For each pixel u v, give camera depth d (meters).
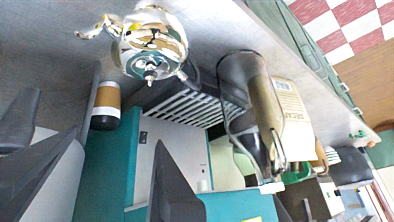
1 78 0.429
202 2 0.358
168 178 0.131
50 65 0.421
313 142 0.547
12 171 0.100
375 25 1.953
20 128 0.200
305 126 0.544
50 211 0.253
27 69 0.420
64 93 0.493
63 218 0.273
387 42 2.230
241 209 0.378
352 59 2.401
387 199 4.513
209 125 0.636
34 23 0.338
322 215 0.900
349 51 2.250
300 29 1.379
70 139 0.143
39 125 0.444
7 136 0.192
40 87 0.473
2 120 0.199
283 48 0.507
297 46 0.874
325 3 1.622
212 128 0.787
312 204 0.937
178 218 0.103
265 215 0.421
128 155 0.446
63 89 0.493
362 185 1.619
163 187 0.123
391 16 1.884
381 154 5.351
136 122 0.490
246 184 0.696
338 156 1.724
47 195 0.254
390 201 4.690
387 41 2.212
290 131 0.510
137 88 0.541
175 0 0.346
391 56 2.496
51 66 0.424
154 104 0.484
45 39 0.367
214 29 0.415
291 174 0.834
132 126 0.481
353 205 5.312
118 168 0.451
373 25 1.948
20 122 0.202
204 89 0.476
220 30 0.420
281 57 0.534
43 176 0.123
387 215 3.917
